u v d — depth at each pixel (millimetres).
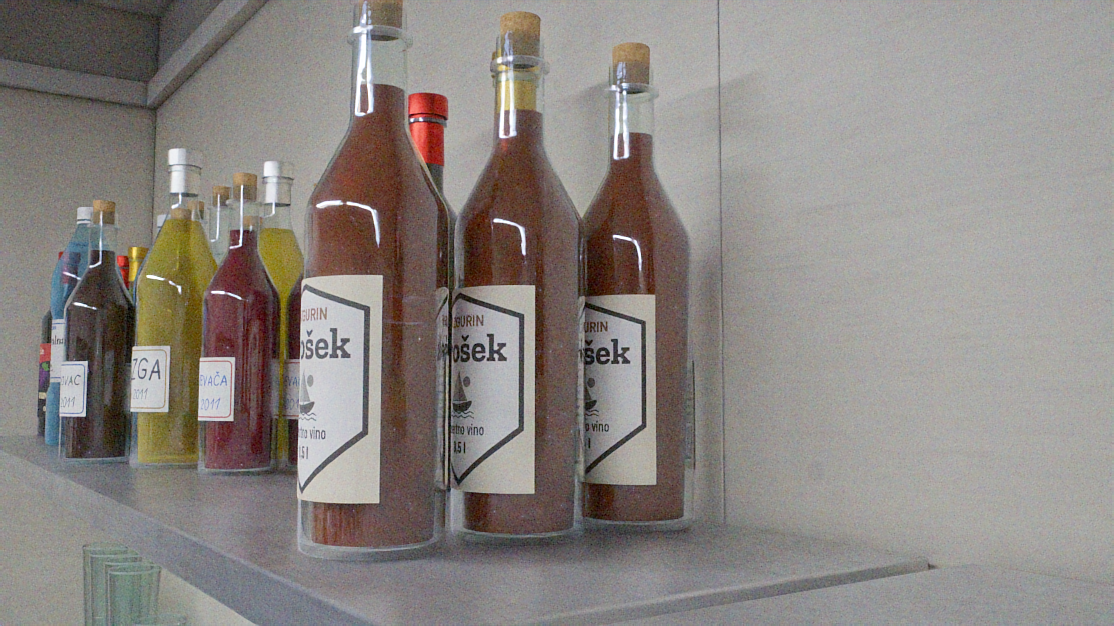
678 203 612
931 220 464
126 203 1754
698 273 594
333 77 1092
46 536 1650
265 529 530
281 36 1242
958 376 449
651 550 462
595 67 689
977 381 441
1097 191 402
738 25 575
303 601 373
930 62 468
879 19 494
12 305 1642
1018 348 426
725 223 577
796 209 533
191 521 561
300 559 436
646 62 560
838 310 507
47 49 1696
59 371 1294
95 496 716
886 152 487
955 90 457
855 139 503
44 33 1695
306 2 1173
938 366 458
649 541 490
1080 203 407
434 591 367
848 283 502
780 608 339
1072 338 407
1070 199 411
